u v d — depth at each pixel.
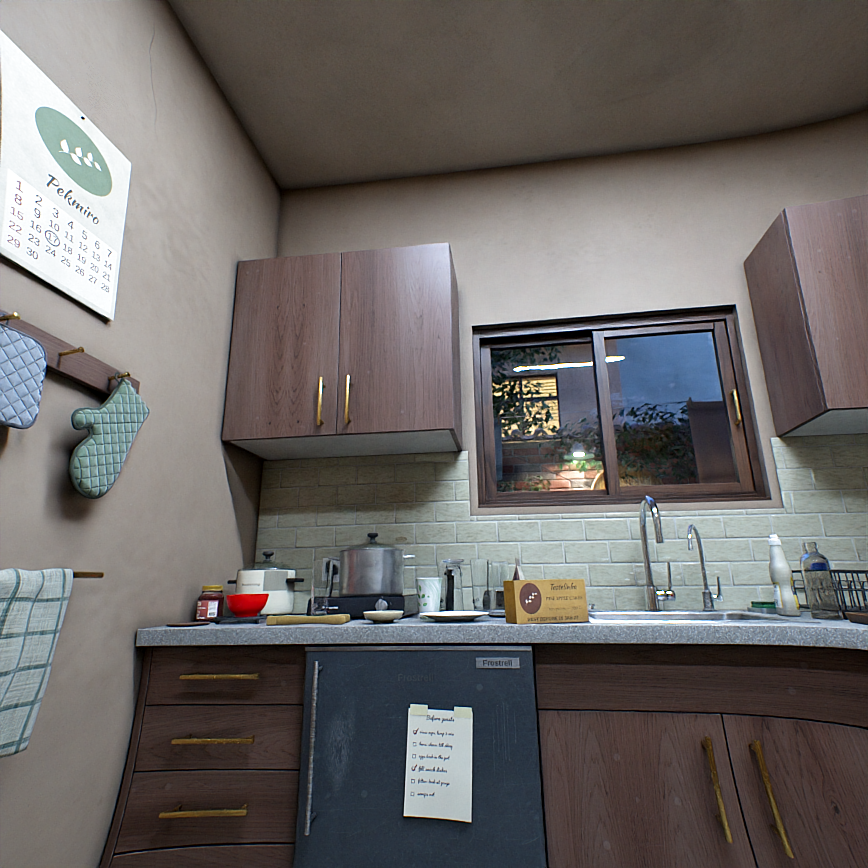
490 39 1.842
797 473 1.874
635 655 1.273
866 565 1.775
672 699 1.239
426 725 1.255
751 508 1.874
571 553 1.901
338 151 2.295
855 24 1.928
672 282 2.135
